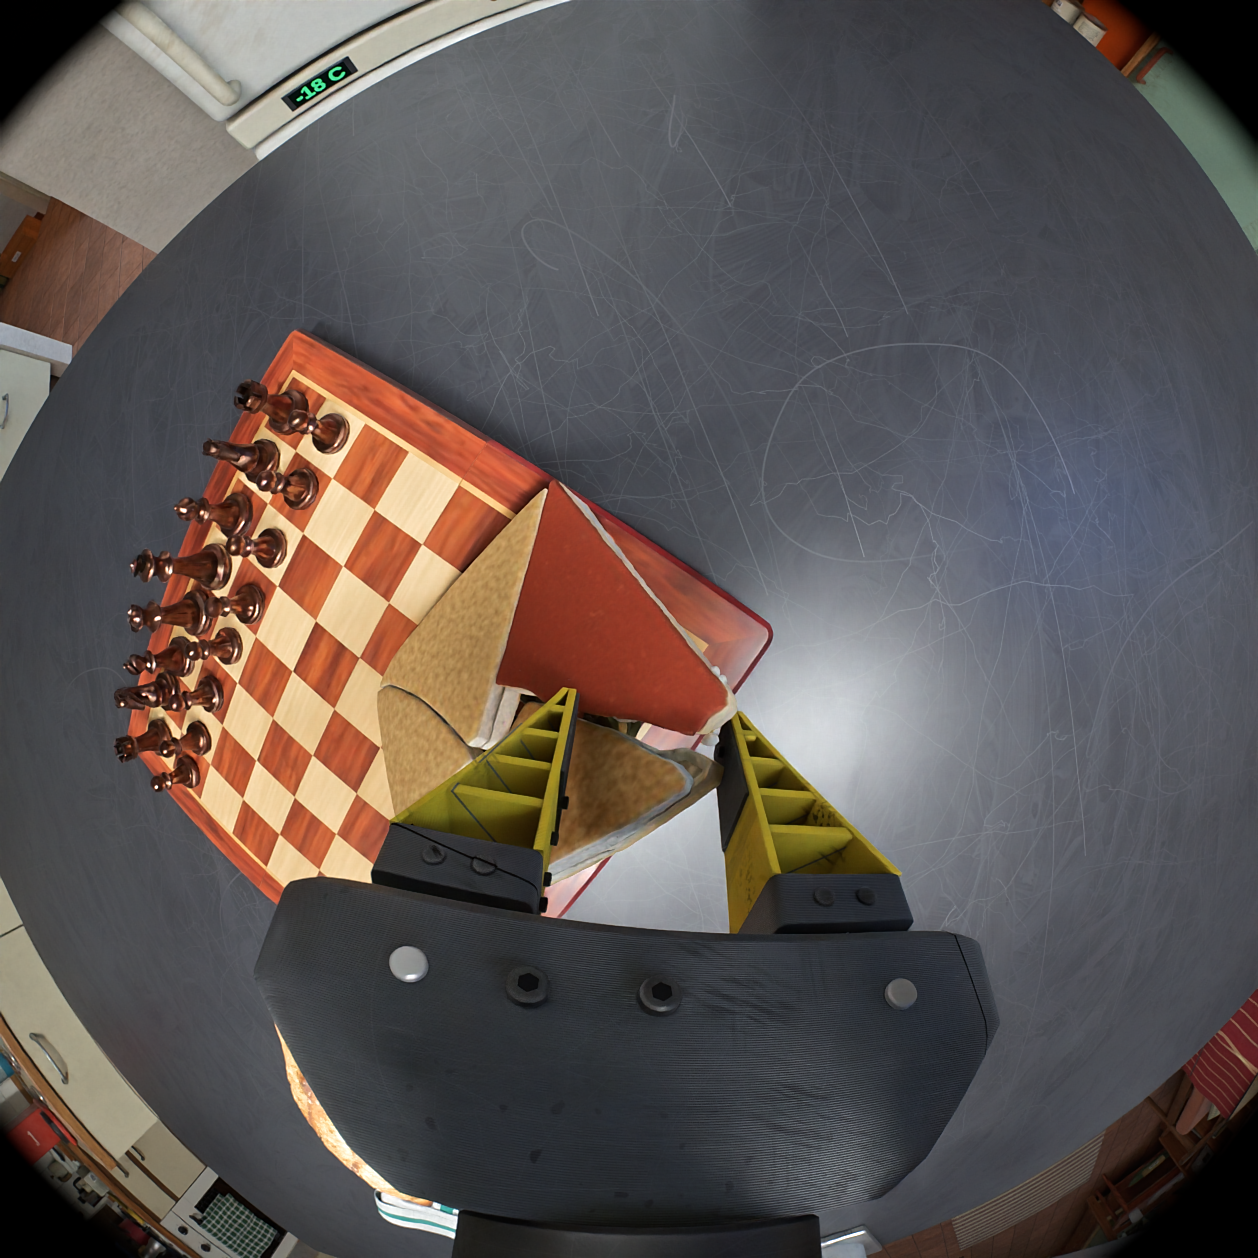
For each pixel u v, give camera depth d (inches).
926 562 9.62
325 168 10.09
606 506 10.12
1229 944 8.90
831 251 9.27
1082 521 9.14
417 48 11.95
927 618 9.69
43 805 13.10
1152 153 7.10
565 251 9.79
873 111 8.68
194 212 28.94
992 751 9.72
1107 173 7.77
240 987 12.25
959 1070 2.09
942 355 9.23
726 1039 2.35
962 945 2.98
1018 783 9.69
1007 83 7.82
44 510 11.92
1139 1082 9.58
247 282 10.51
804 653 9.97
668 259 9.62
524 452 10.18
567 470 10.13
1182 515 8.70
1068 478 9.11
